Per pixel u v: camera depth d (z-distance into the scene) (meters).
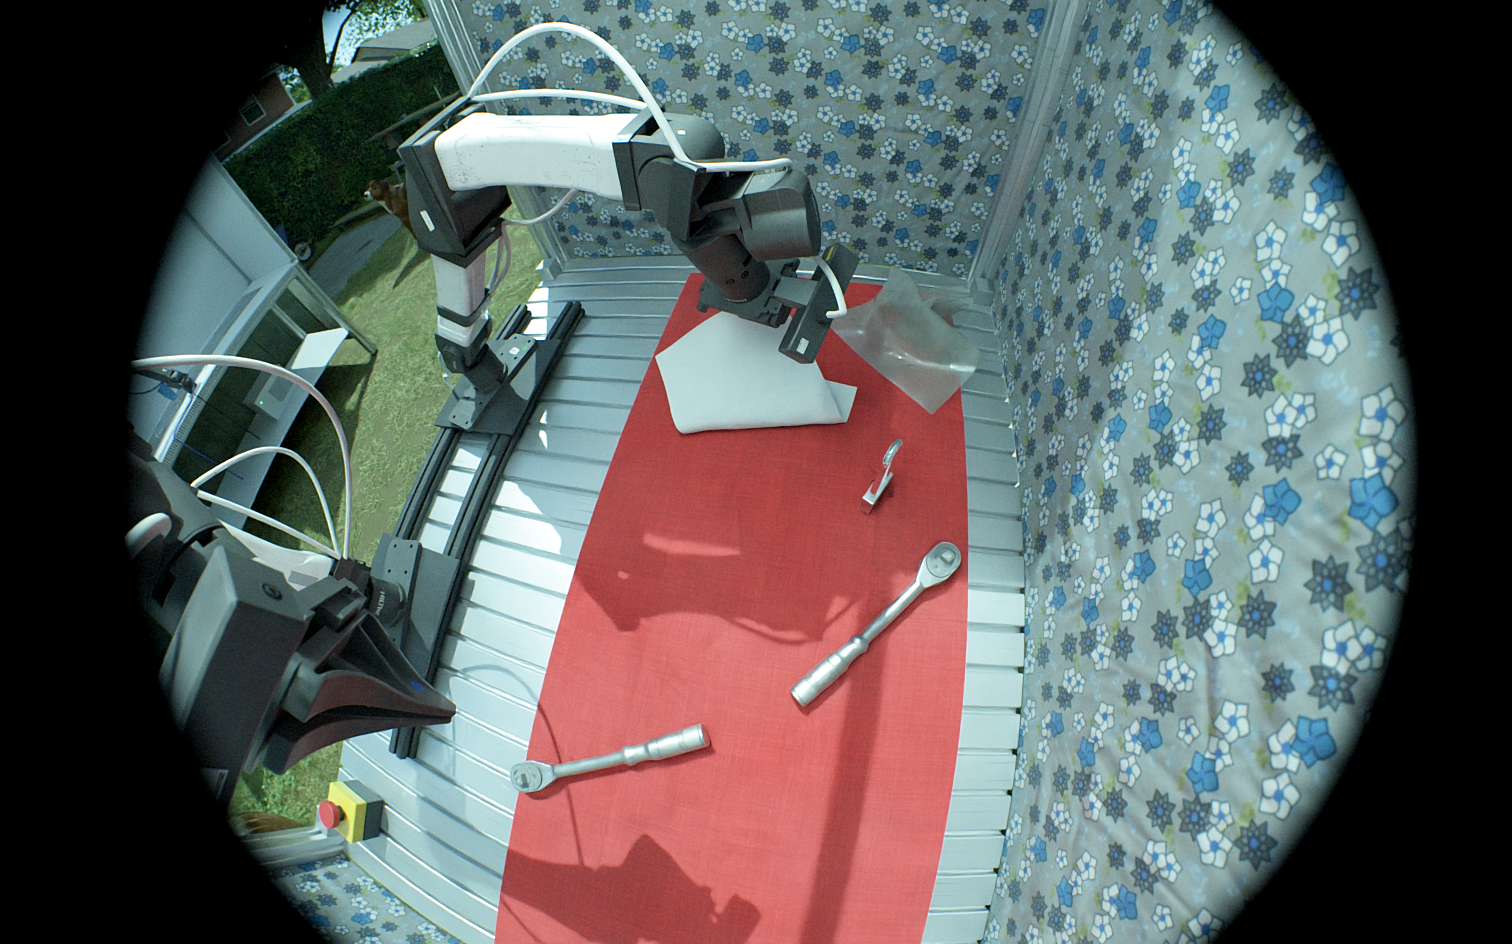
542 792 0.375
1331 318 0.098
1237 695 0.139
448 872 0.311
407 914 0.260
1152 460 0.263
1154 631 0.229
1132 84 0.219
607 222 0.732
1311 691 0.091
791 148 0.560
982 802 0.351
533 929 0.286
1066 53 0.300
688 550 0.508
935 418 0.574
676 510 0.534
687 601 0.479
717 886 0.326
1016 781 0.352
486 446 0.619
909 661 0.433
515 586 0.498
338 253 2.950
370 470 1.500
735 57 0.432
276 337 1.638
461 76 0.404
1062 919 0.188
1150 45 0.175
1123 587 0.278
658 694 0.430
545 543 0.523
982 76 0.389
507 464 0.585
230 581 0.053
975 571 0.475
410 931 0.234
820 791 0.374
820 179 0.603
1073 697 0.308
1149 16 0.159
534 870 0.326
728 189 0.284
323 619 0.123
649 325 0.697
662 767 0.393
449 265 0.355
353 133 3.165
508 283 2.013
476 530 0.528
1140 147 0.237
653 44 0.415
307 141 2.561
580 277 0.788
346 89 2.715
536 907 0.302
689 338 0.563
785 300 0.387
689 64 0.445
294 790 0.810
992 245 0.604
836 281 0.341
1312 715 0.086
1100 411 0.345
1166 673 0.205
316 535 1.342
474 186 0.266
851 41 0.390
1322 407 0.110
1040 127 0.404
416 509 0.532
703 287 0.429
